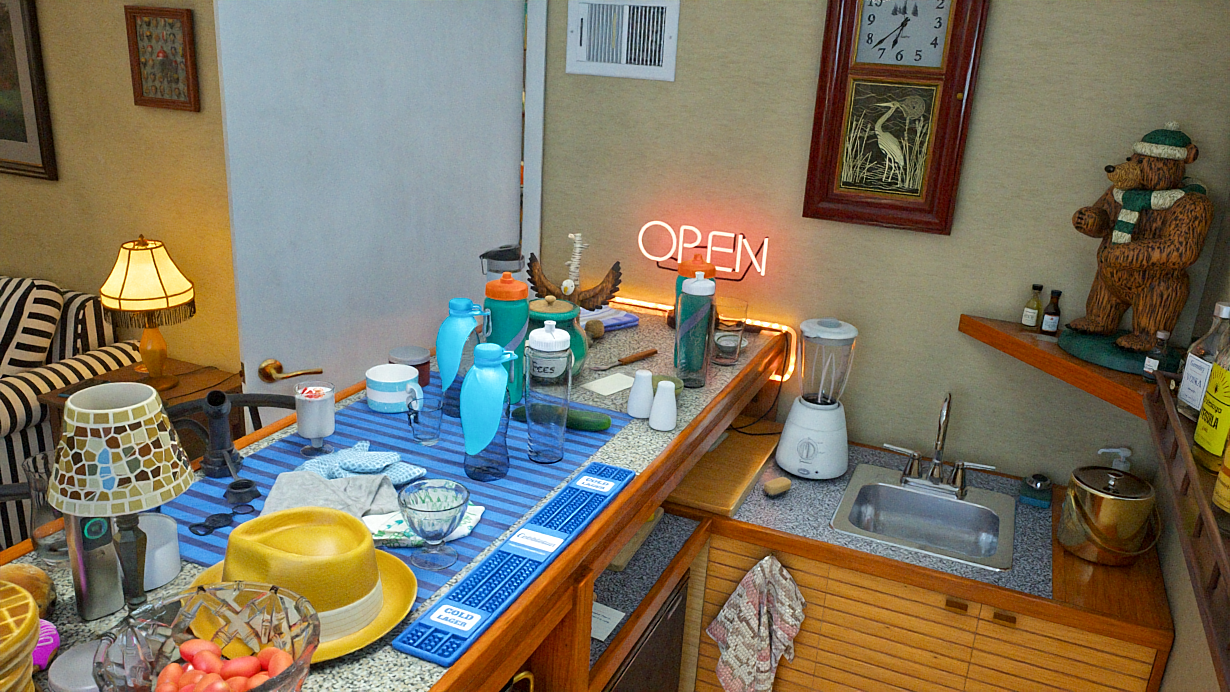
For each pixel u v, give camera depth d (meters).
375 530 1.401
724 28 2.371
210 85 3.093
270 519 1.211
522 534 1.414
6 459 3.023
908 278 2.354
